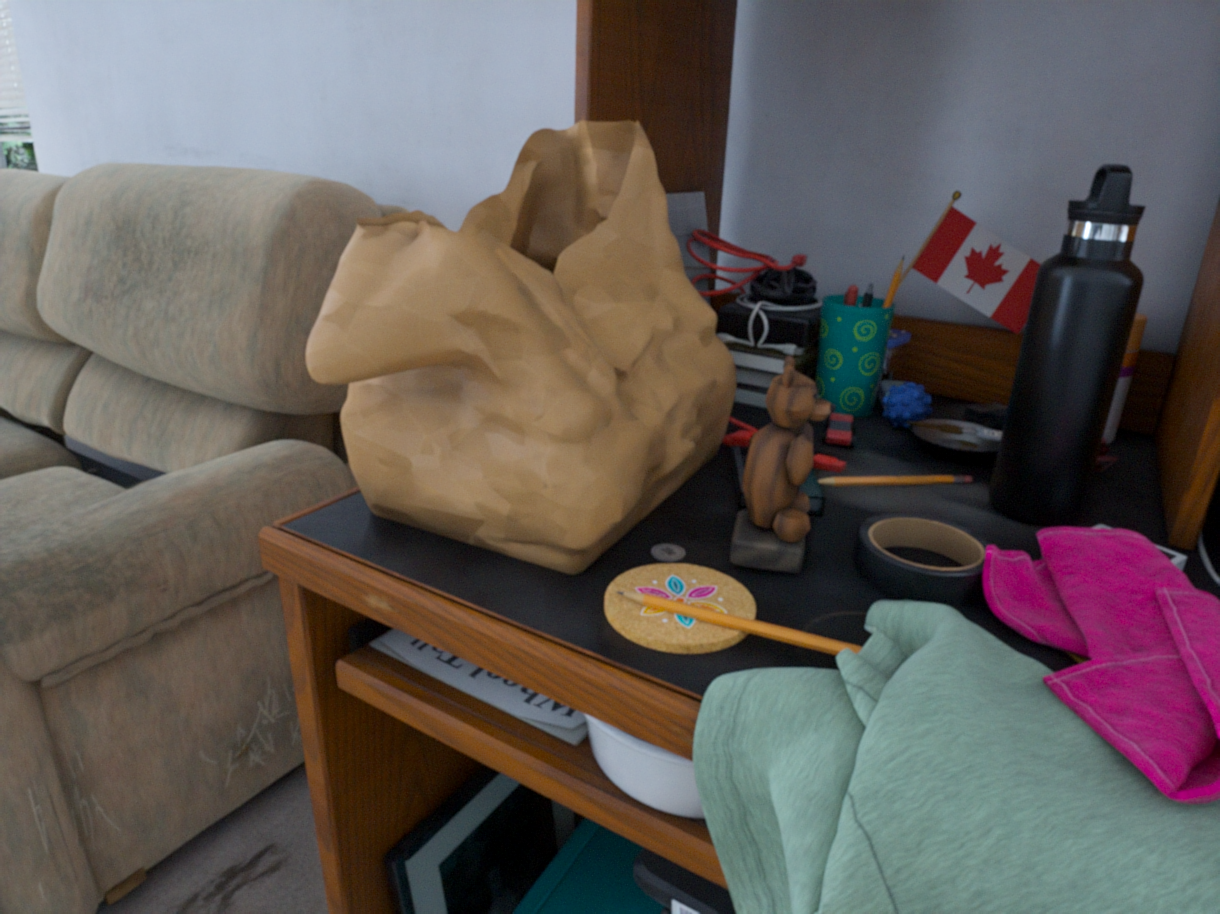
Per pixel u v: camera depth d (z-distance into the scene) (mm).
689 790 468
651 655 453
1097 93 827
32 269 1443
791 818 358
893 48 917
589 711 448
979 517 645
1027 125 870
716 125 995
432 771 787
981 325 956
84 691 957
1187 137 798
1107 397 587
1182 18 771
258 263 1095
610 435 537
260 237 1093
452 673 606
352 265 487
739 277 1101
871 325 830
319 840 698
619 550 570
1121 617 472
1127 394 863
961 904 322
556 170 711
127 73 1692
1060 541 540
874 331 833
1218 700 372
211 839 1203
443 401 547
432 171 1329
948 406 933
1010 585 517
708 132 980
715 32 939
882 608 478
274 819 1246
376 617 529
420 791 777
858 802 340
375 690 595
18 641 847
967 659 405
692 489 677
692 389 650
